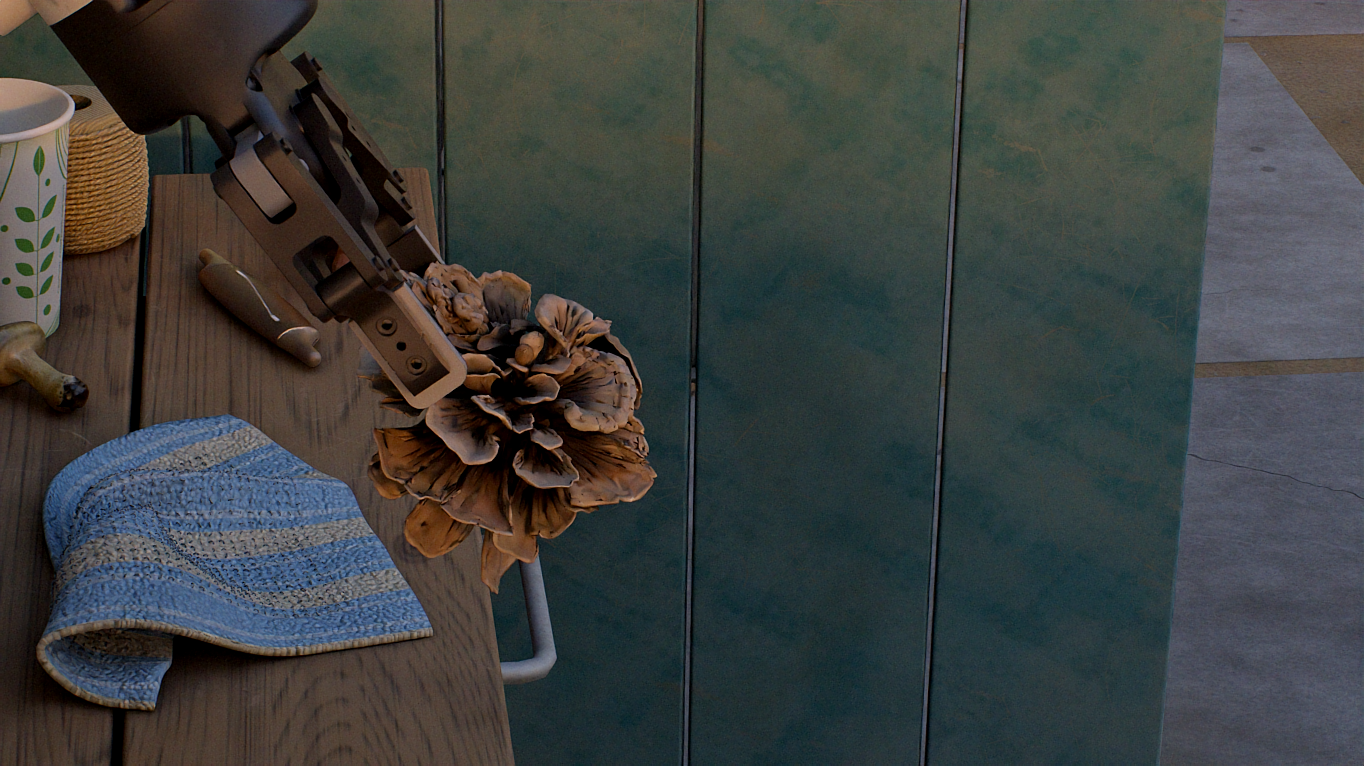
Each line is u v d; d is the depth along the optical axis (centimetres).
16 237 155.2
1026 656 207.3
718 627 207.5
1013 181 194.2
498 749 126.5
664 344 199.6
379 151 117.6
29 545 140.3
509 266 198.0
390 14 191.9
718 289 198.0
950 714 209.2
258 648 131.4
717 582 206.2
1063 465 201.7
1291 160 402.7
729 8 190.8
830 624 207.1
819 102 192.9
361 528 141.5
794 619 207.0
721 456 202.6
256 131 106.9
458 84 193.4
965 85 192.0
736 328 199.0
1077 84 191.6
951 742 210.1
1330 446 333.0
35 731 127.0
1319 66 433.1
